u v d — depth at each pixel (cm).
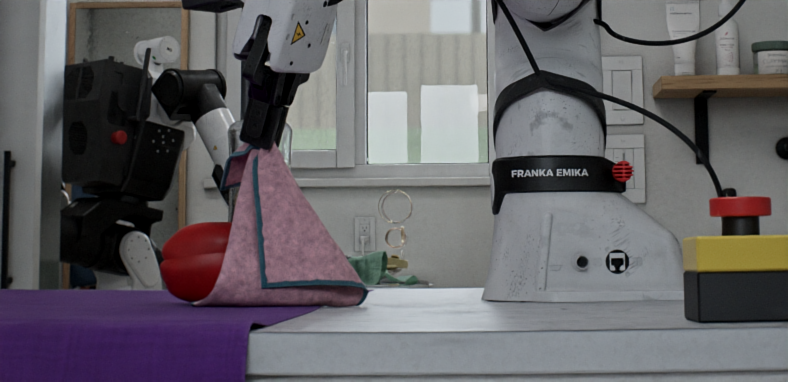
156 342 89.4
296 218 135.7
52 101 302.4
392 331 90.4
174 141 379.4
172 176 379.8
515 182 152.0
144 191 375.2
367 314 118.8
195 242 137.0
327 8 138.8
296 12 134.0
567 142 152.0
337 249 137.1
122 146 370.5
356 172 536.8
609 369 89.4
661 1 264.6
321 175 537.0
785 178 259.1
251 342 89.8
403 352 89.7
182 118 370.6
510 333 89.8
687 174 259.7
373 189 531.3
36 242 266.2
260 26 134.5
